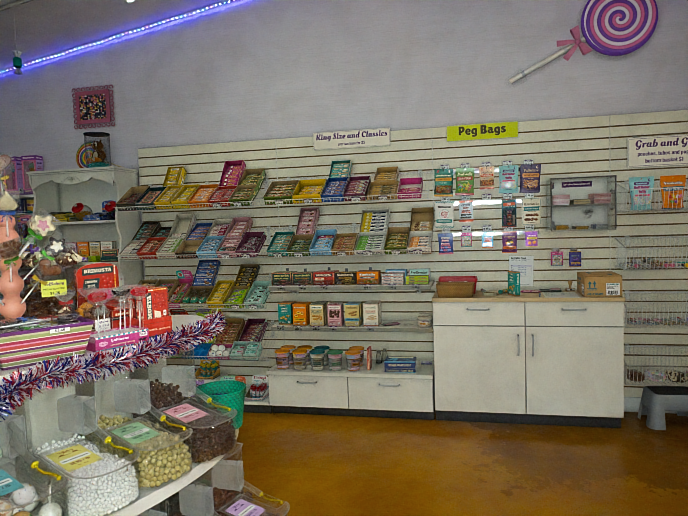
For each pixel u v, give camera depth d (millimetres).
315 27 4314
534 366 3732
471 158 4111
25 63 4907
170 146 4659
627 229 3913
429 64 4145
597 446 3430
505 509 2727
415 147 4195
